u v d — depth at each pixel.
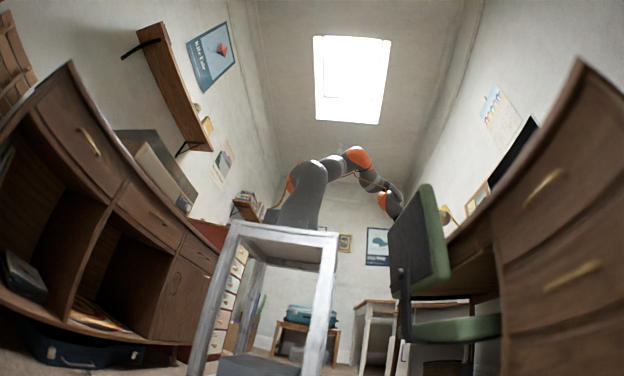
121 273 0.700
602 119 0.128
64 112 0.291
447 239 0.626
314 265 0.977
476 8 1.179
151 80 0.960
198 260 0.949
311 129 3.045
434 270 0.534
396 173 3.449
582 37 0.337
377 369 1.669
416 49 1.923
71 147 0.329
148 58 0.872
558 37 0.486
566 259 0.183
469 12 1.302
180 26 1.050
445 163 1.997
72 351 0.224
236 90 1.961
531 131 0.674
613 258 0.089
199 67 1.355
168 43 0.816
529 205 0.291
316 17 1.860
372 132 2.904
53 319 0.204
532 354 0.170
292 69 2.372
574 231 0.181
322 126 2.972
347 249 2.949
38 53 0.284
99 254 0.671
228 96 1.839
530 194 0.306
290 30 2.004
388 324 2.270
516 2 0.706
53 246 0.360
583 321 0.103
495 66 1.102
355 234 3.103
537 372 0.135
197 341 0.494
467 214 1.449
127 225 0.594
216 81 1.609
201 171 1.596
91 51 0.538
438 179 2.142
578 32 0.350
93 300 0.558
